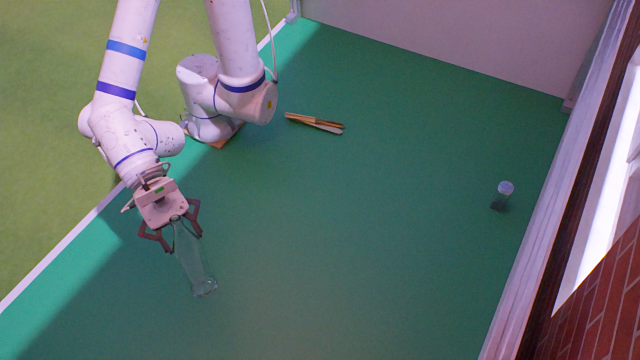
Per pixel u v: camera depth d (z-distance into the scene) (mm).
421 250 1637
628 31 2261
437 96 2068
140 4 1301
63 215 2825
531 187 1779
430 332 1474
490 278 1573
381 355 1437
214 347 1462
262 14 3923
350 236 1674
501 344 890
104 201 1790
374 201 1758
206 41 3736
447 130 1953
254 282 1582
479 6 1937
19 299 1568
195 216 1202
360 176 1827
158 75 3519
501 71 2092
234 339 1475
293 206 1753
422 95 2074
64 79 3514
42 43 3764
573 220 1555
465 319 1495
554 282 1425
